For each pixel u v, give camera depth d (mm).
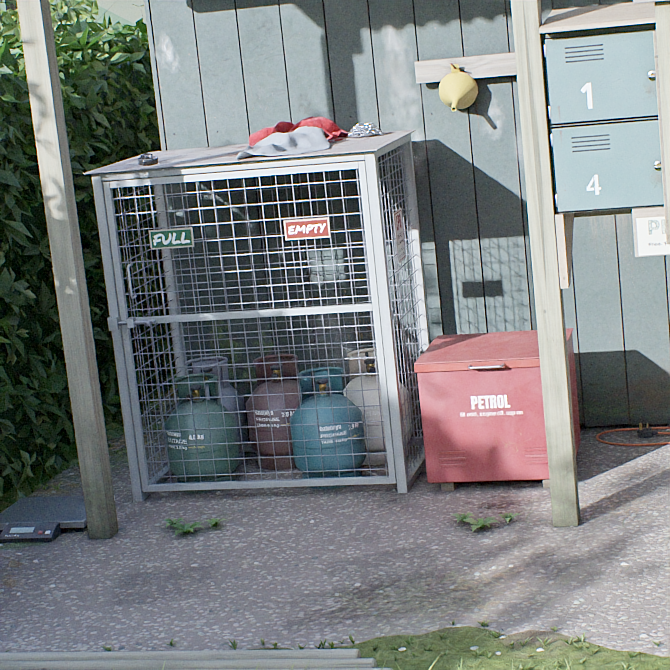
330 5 5659
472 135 5643
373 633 4103
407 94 5663
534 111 4534
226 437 5348
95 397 5020
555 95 4520
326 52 5694
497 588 4322
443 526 4871
